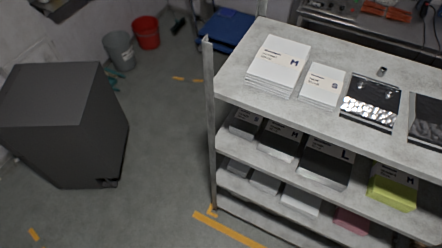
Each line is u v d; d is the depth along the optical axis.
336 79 0.898
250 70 0.881
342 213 1.383
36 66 1.614
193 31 3.176
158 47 3.015
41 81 1.542
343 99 0.887
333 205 1.467
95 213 1.963
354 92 0.872
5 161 2.199
